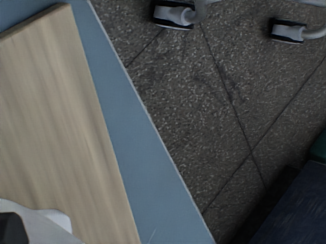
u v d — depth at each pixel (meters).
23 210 0.493
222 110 1.952
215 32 1.843
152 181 0.631
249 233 2.146
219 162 2.003
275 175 2.259
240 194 2.129
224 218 2.095
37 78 0.488
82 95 0.524
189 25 1.599
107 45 0.549
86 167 0.545
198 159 1.924
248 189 2.156
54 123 0.510
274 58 2.087
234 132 2.023
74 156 0.533
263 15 1.990
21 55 0.473
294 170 2.269
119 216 0.589
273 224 2.118
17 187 0.498
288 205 2.151
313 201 2.126
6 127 0.478
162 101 1.751
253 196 2.189
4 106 0.473
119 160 0.591
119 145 0.587
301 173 2.228
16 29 0.469
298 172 2.256
